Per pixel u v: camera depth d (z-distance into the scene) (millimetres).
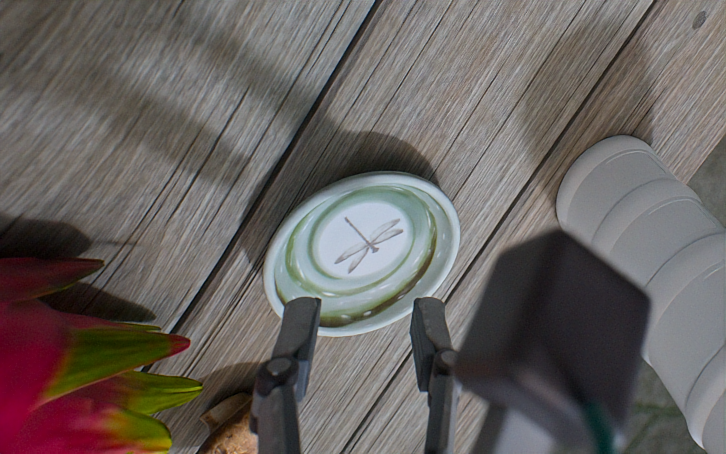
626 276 88
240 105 222
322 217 254
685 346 239
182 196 229
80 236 221
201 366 274
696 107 359
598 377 78
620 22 295
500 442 84
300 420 325
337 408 335
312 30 221
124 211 222
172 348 210
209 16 202
